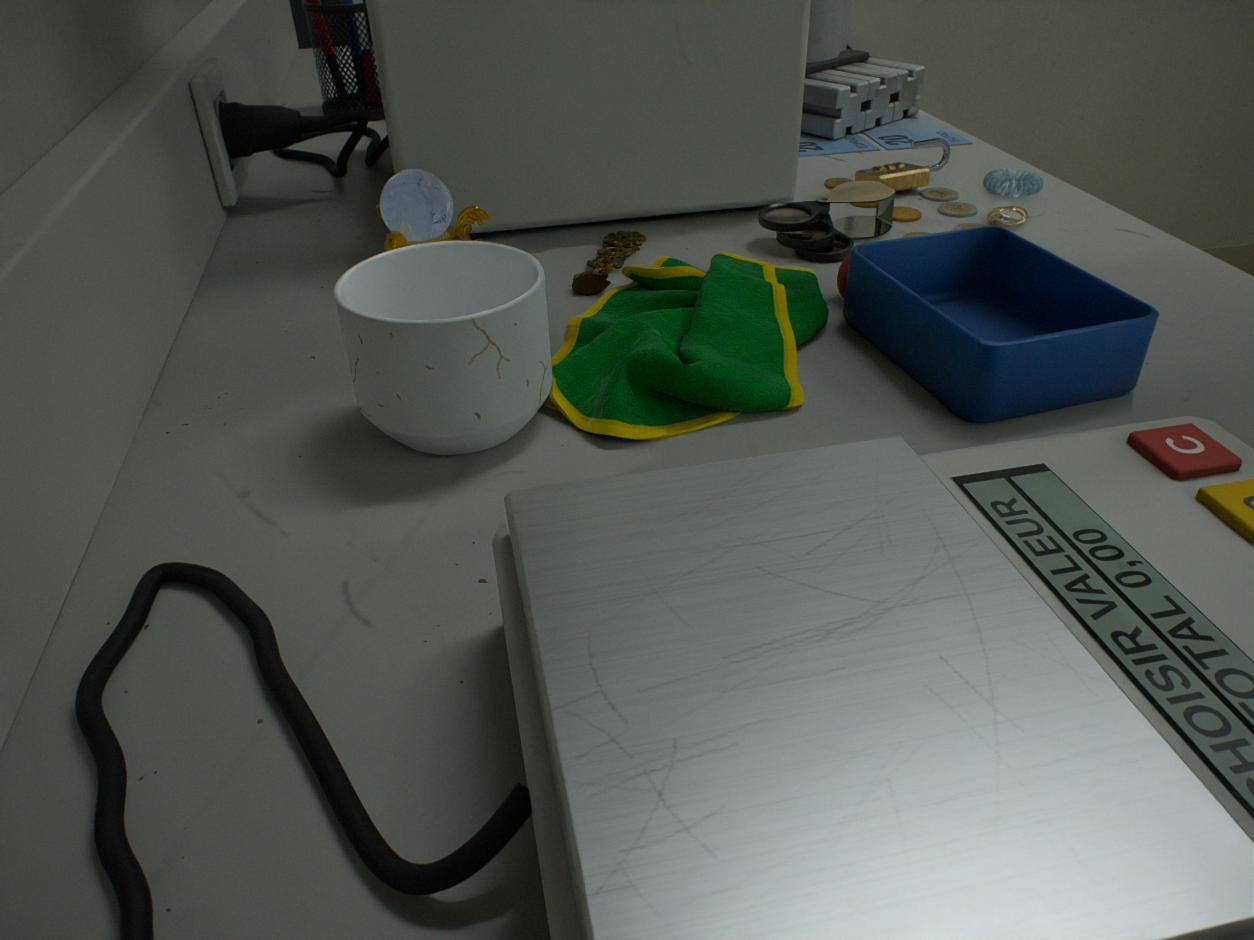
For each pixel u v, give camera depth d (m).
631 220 0.623
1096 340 0.389
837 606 0.225
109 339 0.392
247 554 0.340
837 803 0.180
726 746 0.192
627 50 0.547
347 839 0.241
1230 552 0.258
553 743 0.194
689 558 0.241
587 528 0.253
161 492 0.374
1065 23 1.933
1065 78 1.999
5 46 0.402
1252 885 0.164
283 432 0.409
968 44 1.914
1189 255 0.550
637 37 0.544
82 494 0.344
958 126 2.008
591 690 0.205
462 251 0.411
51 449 0.324
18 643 0.283
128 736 0.271
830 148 0.748
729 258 0.525
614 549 0.245
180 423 0.418
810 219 0.557
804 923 0.160
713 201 0.609
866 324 0.461
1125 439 0.307
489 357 0.357
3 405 0.294
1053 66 1.978
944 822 0.176
